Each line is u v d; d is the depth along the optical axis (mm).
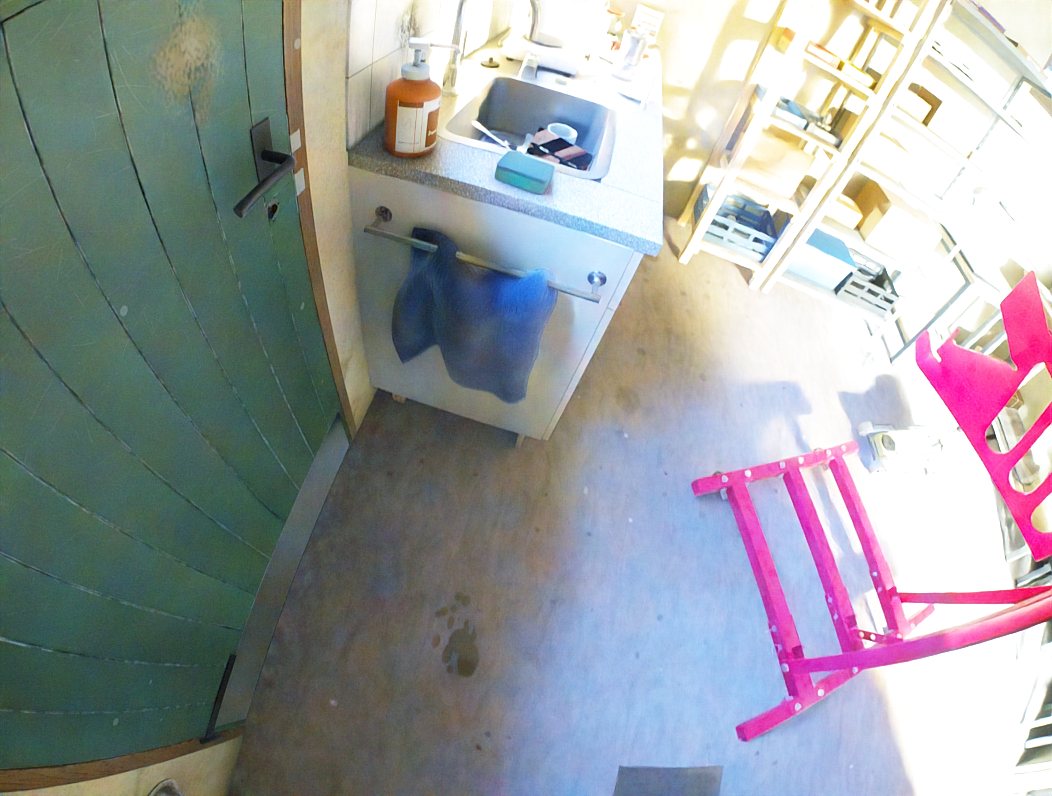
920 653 742
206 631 564
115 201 292
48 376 245
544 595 1174
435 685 940
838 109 1865
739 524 1348
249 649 743
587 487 1425
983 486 1866
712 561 1345
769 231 2486
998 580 1463
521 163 791
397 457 1329
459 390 1262
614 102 1189
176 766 384
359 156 757
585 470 1462
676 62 1914
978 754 833
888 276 2337
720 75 1912
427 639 1016
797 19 1608
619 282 875
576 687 1016
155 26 251
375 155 764
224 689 611
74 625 251
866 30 1533
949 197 1984
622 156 974
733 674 1102
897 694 1070
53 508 249
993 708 984
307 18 472
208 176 423
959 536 1605
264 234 587
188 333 467
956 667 1143
